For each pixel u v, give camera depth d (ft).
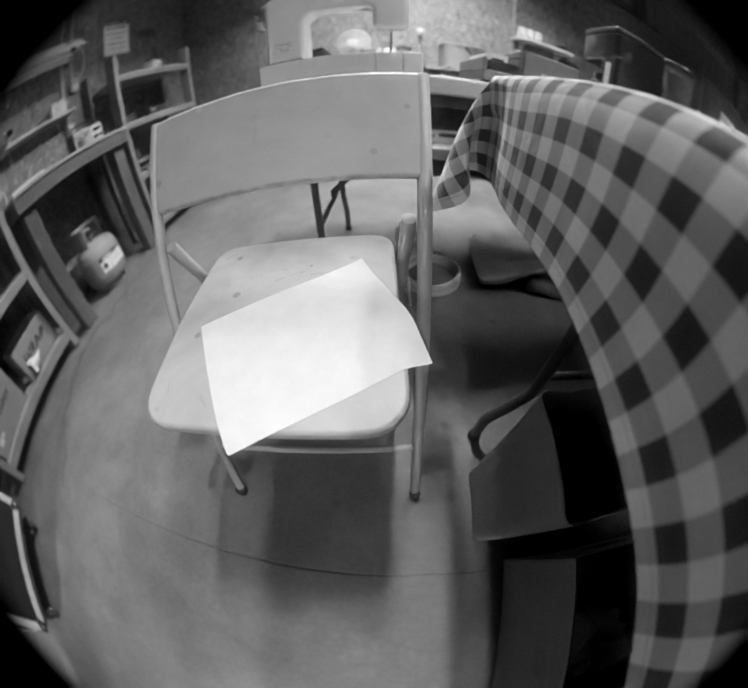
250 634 1.222
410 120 0.992
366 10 1.083
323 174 1.088
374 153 1.058
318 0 0.911
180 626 1.104
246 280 1.446
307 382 1.038
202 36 3.655
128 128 2.911
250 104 0.895
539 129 0.592
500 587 1.521
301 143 1.016
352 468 2.176
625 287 0.394
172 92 4.520
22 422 1.571
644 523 0.277
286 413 0.957
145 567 1.377
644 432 0.334
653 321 0.328
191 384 1.022
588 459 1.858
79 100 1.614
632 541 0.876
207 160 0.994
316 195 2.416
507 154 0.869
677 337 0.275
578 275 0.546
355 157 1.063
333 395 1.006
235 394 0.997
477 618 1.376
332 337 1.175
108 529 1.488
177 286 3.750
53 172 1.520
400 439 2.338
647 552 0.244
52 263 2.146
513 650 0.991
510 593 1.376
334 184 6.109
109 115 2.793
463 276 3.731
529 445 1.187
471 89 1.307
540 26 3.629
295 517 1.901
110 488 1.770
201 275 1.480
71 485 1.631
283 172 1.069
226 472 2.086
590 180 0.439
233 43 4.255
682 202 0.218
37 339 2.122
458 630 1.325
